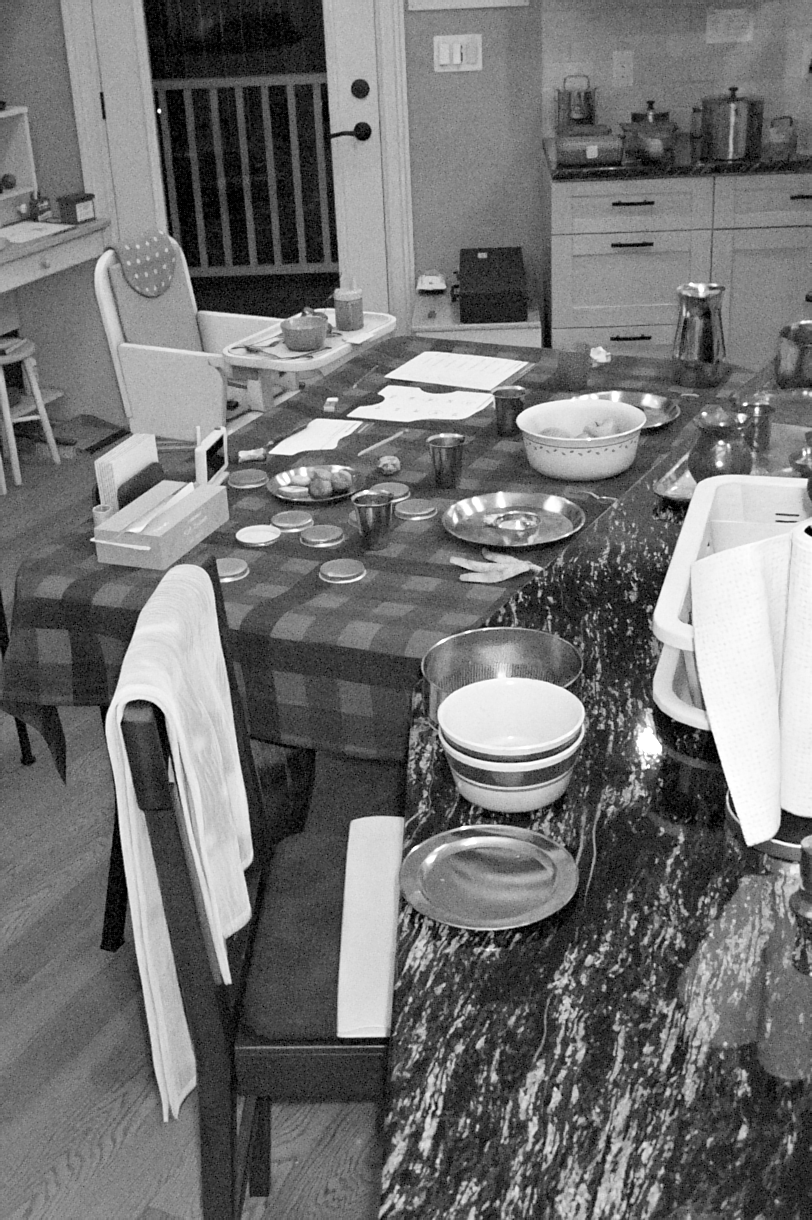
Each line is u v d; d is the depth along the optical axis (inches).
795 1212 42.43
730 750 56.59
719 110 187.54
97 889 119.78
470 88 208.76
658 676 68.09
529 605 77.96
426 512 106.16
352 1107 97.41
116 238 218.59
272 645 90.94
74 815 129.48
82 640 97.81
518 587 95.13
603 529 86.42
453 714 62.42
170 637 66.65
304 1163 93.35
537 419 115.12
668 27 204.48
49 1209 90.97
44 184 216.08
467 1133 45.61
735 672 56.07
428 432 122.24
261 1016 68.00
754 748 56.52
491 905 55.42
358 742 91.49
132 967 110.97
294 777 111.45
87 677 98.14
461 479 112.73
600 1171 44.06
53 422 218.26
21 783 134.49
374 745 91.14
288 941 72.43
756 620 55.74
